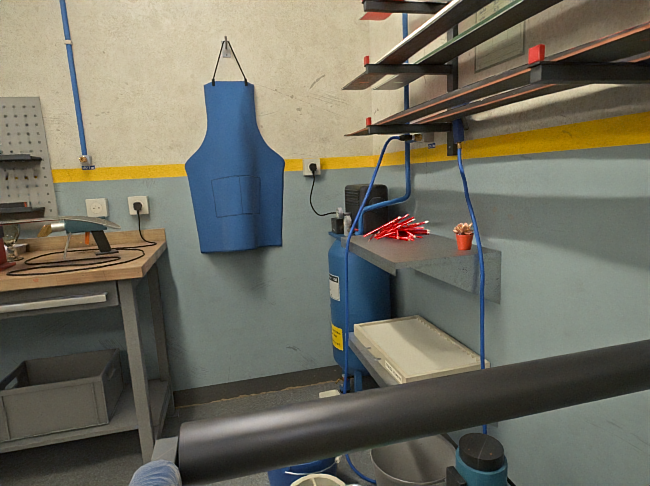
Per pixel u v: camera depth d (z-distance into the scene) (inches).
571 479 42.09
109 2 72.47
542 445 45.77
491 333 53.05
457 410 17.64
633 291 33.75
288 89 81.91
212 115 76.67
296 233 86.65
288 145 83.54
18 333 76.88
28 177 72.96
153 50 75.22
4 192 72.43
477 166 52.74
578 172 37.91
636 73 26.44
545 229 42.46
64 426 66.09
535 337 45.30
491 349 53.36
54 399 65.12
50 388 64.51
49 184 73.90
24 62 70.81
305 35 81.15
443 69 54.66
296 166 84.56
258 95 80.73
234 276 84.90
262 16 78.76
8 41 69.83
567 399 18.99
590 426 39.18
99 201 75.28
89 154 75.26
